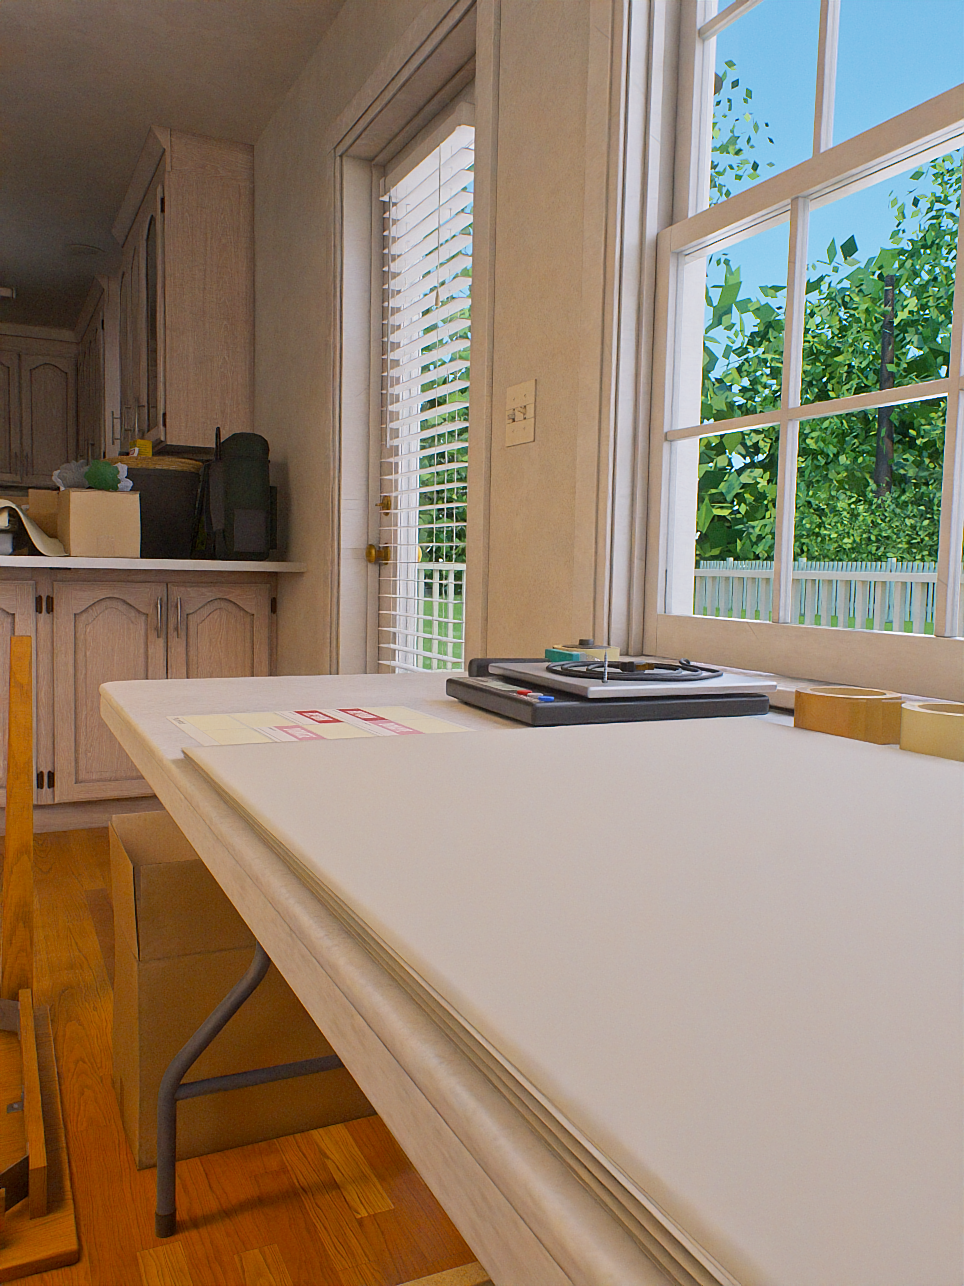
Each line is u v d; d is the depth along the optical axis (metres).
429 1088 0.357
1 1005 1.967
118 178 4.278
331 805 0.694
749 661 1.479
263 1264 1.376
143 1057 1.570
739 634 1.498
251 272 3.921
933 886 0.545
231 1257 1.389
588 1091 0.324
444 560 2.520
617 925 0.473
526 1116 0.319
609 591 1.705
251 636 3.638
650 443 1.694
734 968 0.426
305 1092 1.684
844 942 0.459
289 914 0.525
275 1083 1.661
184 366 3.843
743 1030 0.369
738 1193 0.273
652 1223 0.266
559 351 1.849
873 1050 0.357
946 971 0.429
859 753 0.941
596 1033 0.363
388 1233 1.442
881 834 0.650
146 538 3.723
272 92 3.461
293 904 0.529
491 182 2.059
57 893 2.855
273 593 3.671
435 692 1.411
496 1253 0.318
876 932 0.473
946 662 1.177
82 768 3.431
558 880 0.538
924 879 0.557
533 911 0.489
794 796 0.754
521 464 1.985
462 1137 0.332
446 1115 0.344
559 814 0.682
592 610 1.726
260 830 0.639
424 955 0.431
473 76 2.422
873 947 0.454
